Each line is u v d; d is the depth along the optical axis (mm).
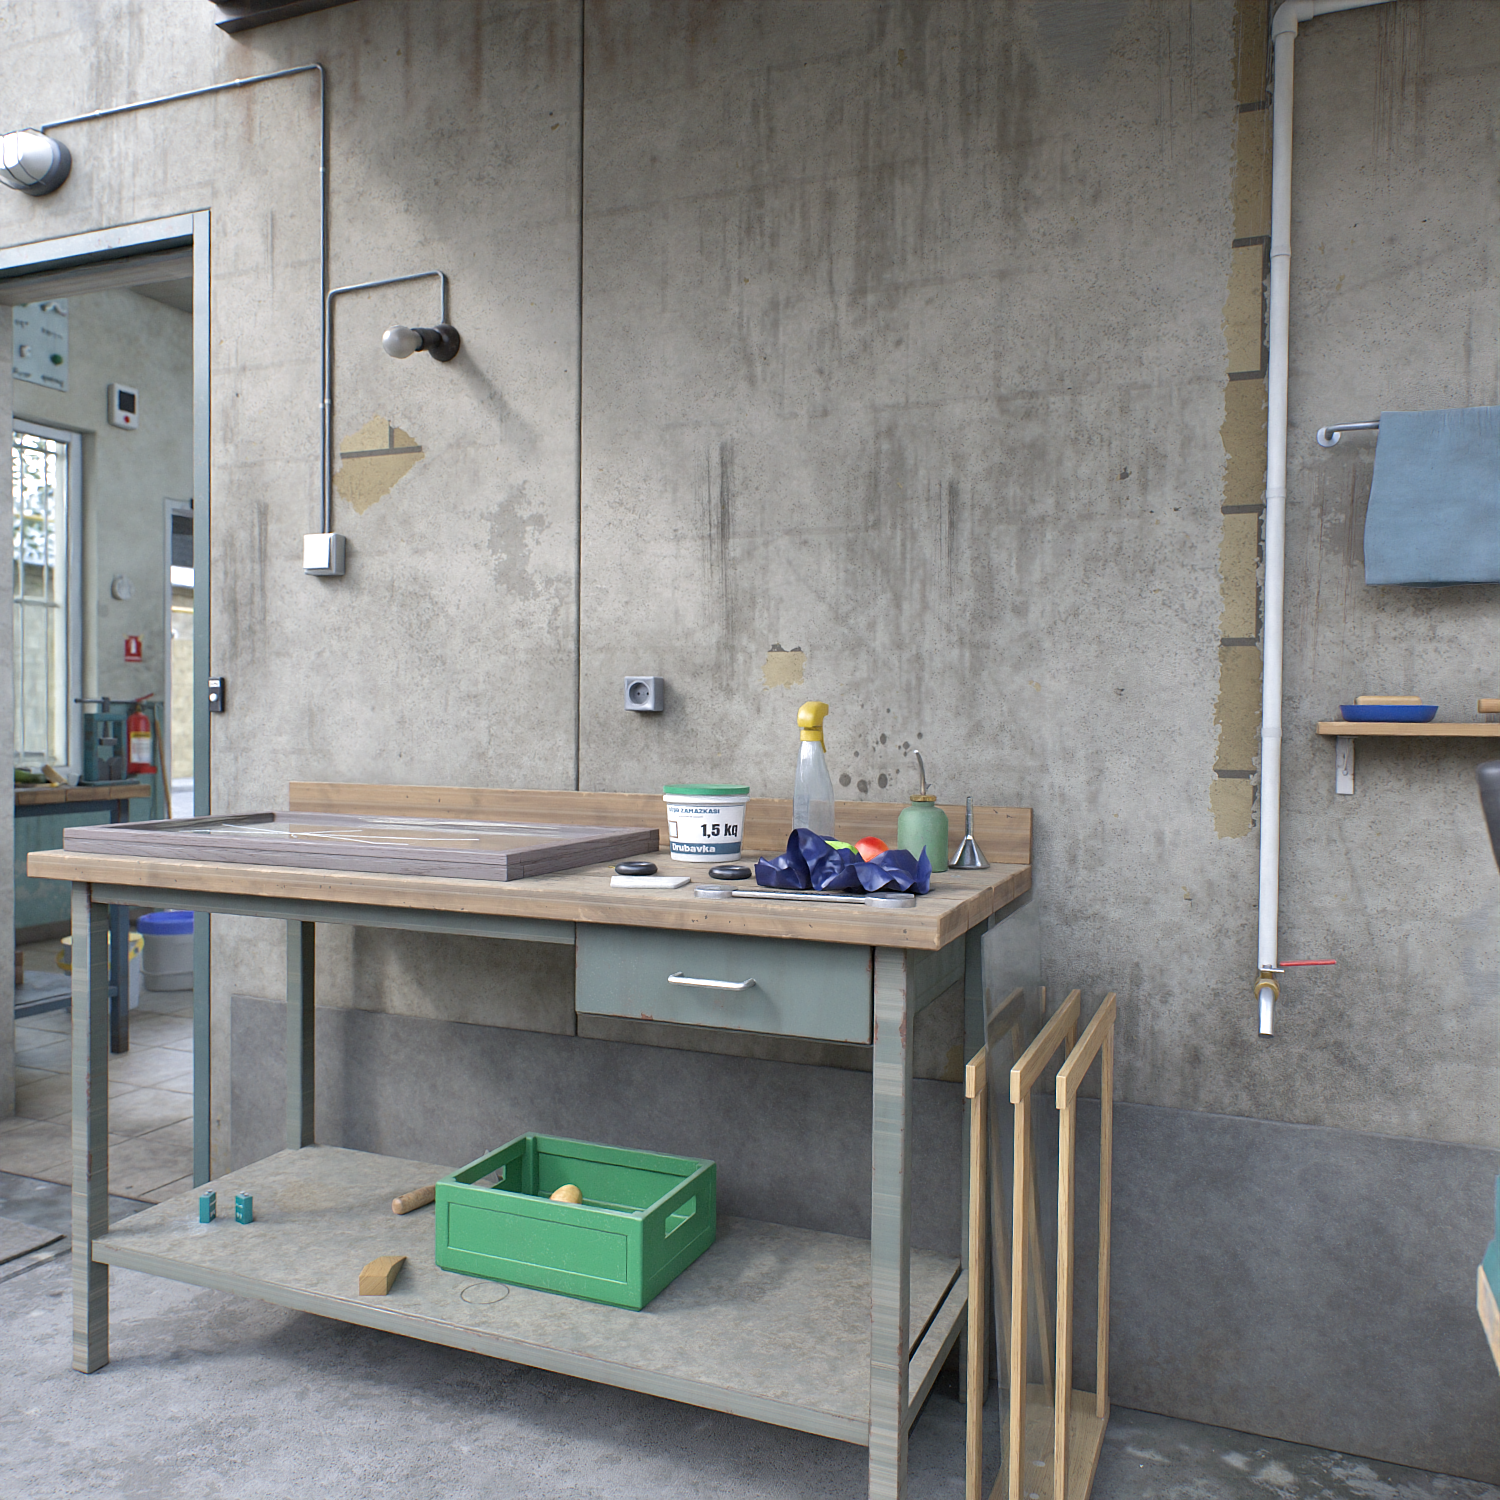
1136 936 1962
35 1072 3748
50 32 2830
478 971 2432
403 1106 2493
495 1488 1752
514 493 2383
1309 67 1849
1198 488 1917
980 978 1956
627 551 2293
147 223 2728
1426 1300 1807
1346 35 1829
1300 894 1871
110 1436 1868
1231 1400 1911
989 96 2028
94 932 2034
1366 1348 1838
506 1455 1830
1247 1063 1903
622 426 2293
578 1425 1910
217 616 2670
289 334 2583
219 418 2659
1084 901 1992
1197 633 1921
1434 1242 1802
